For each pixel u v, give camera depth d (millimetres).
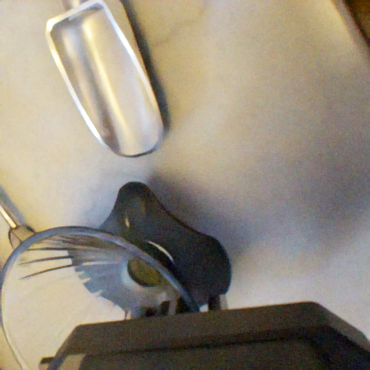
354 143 288
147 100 328
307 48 286
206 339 200
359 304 310
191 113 327
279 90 299
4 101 392
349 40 276
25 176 402
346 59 279
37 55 368
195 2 308
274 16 290
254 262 334
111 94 343
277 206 317
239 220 331
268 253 328
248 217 328
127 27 310
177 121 333
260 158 314
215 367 183
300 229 315
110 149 343
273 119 305
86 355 212
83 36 343
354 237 301
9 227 407
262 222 324
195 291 334
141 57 332
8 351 465
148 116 332
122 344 209
